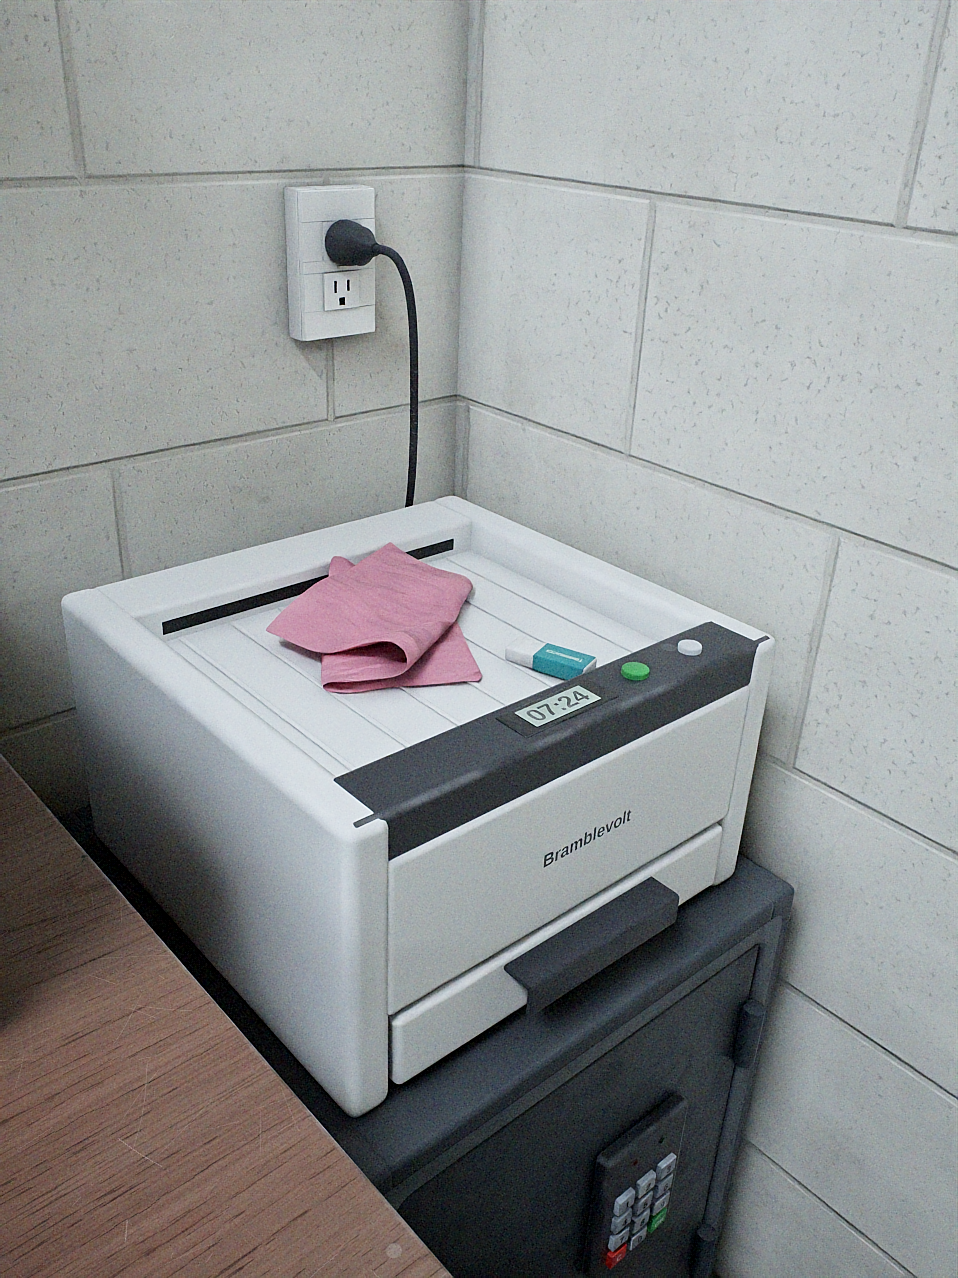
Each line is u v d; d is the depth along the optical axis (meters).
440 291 1.016
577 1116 0.773
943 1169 0.889
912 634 0.777
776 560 0.847
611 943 0.727
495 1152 0.715
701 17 0.767
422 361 1.032
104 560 0.895
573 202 0.899
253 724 0.651
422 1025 0.665
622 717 0.690
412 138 0.936
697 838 0.815
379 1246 0.394
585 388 0.946
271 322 0.914
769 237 0.775
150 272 0.831
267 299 0.903
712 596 0.904
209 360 0.890
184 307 0.859
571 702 0.686
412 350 0.890
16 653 0.875
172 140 0.805
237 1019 0.731
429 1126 0.664
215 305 0.876
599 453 0.955
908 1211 0.930
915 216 0.695
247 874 0.674
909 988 0.865
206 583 0.825
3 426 0.803
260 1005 0.718
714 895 0.860
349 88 0.881
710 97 0.779
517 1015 0.744
